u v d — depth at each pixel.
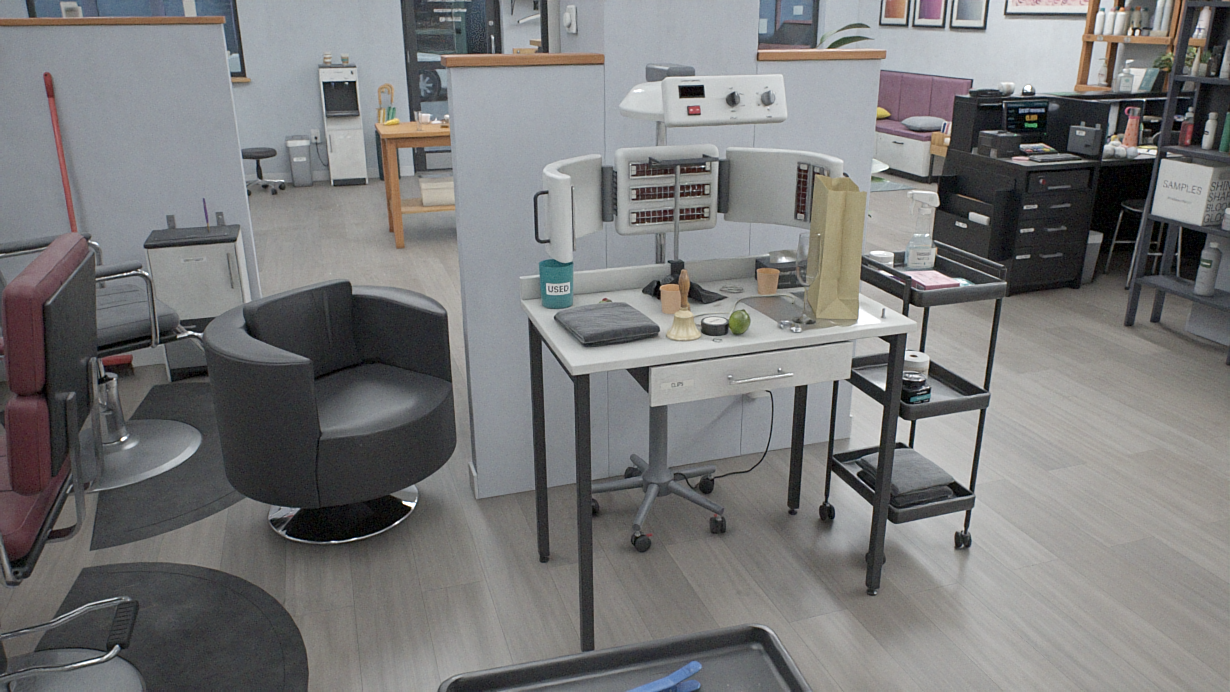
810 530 2.828
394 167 5.981
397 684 2.182
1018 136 5.049
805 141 2.978
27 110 3.681
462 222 2.695
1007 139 5.031
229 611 2.431
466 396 3.809
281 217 7.091
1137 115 5.074
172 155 3.908
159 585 2.540
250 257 4.147
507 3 8.664
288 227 6.765
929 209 2.575
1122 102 5.729
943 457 3.288
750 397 3.191
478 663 2.252
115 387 3.220
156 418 3.586
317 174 8.590
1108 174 5.890
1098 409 3.680
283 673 2.203
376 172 8.760
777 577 2.594
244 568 2.634
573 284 2.438
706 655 1.061
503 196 2.710
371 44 8.390
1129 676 2.203
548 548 2.651
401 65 8.534
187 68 3.821
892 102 9.323
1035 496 3.023
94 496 3.023
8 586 1.641
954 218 5.274
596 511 2.906
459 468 3.211
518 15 8.732
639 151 2.448
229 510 2.940
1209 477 3.142
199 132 3.914
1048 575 2.600
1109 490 3.059
